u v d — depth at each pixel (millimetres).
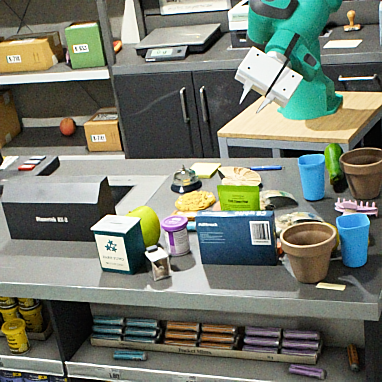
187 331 2109
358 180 2060
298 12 1960
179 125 3615
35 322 2273
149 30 3859
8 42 3842
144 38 3681
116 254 1962
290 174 2301
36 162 2585
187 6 3727
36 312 2256
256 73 1939
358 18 3492
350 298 1736
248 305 1824
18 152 4092
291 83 1940
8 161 2635
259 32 2029
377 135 3654
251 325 2090
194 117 3569
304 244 1842
